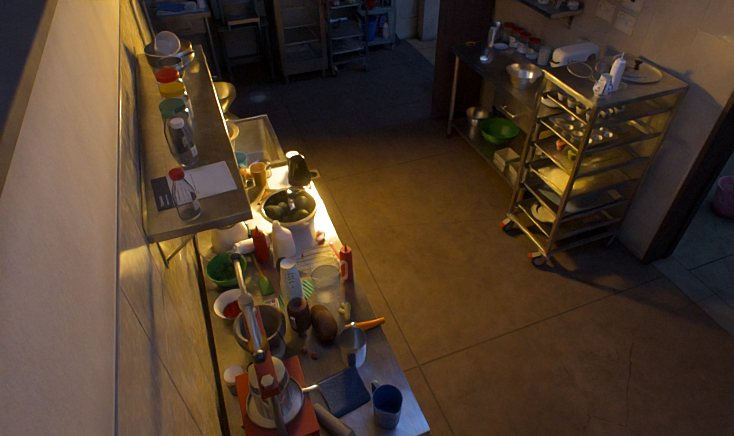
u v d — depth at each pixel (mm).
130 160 1243
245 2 4802
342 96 4983
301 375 1562
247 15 4702
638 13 2822
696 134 2672
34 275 533
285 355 1821
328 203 3713
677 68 2681
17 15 784
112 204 961
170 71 1618
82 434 548
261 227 2346
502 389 2577
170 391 1013
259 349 1060
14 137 551
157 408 872
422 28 5954
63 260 628
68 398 536
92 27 1236
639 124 2852
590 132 2507
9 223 507
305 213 2250
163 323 1118
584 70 2698
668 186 2925
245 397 1505
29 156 607
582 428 2423
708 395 2557
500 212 3642
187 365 1281
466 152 4233
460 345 2778
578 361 2704
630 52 2942
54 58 828
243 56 5350
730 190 3685
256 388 1347
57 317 564
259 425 1425
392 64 5555
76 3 1120
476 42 3910
